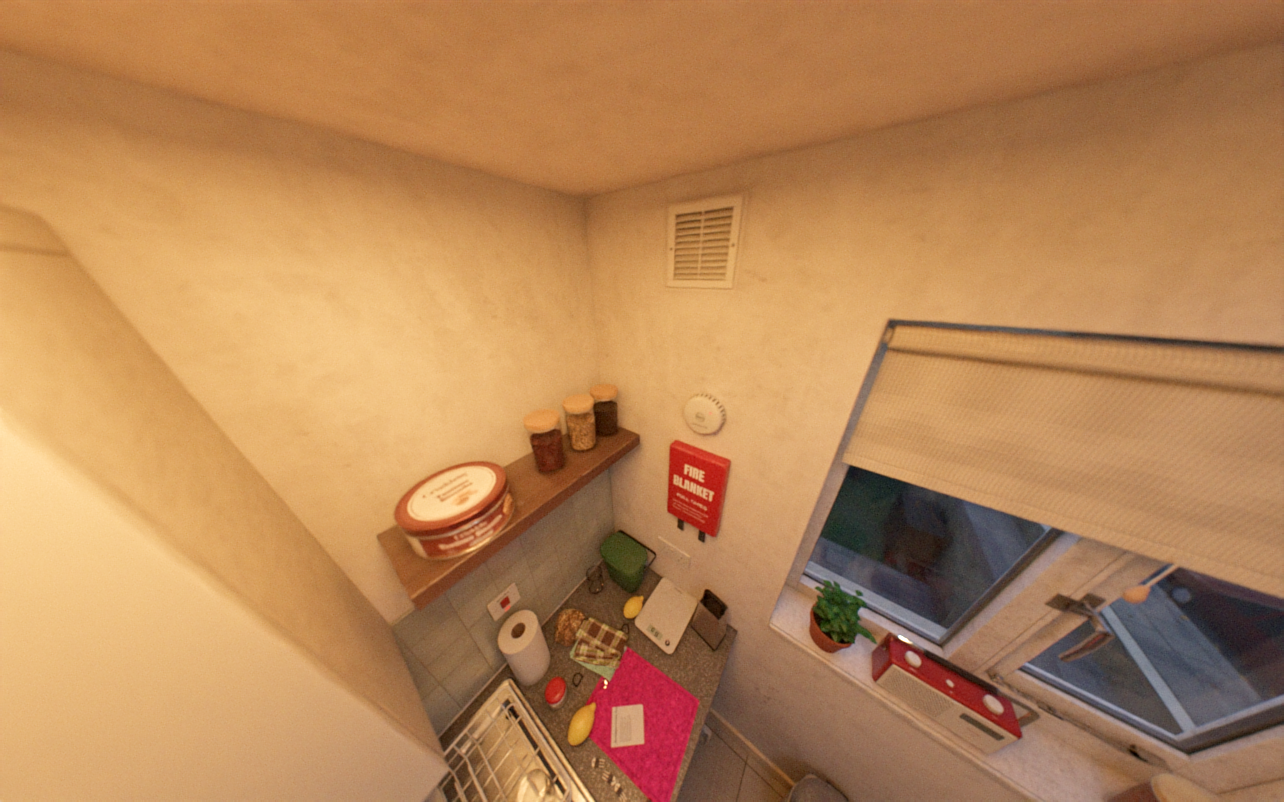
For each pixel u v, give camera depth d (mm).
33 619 143
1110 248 303
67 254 259
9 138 235
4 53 226
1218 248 268
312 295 391
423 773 374
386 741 319
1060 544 537
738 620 969
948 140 341
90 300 249
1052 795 571
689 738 758
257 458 390
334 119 336
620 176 542
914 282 405
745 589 885
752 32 218
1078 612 535
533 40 225
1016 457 456
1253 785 499
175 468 224
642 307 715
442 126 355
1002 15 203
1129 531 413
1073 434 408
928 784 734
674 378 739
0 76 227
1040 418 421
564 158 456
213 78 264
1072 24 209
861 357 477
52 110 244
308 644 255
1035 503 464
